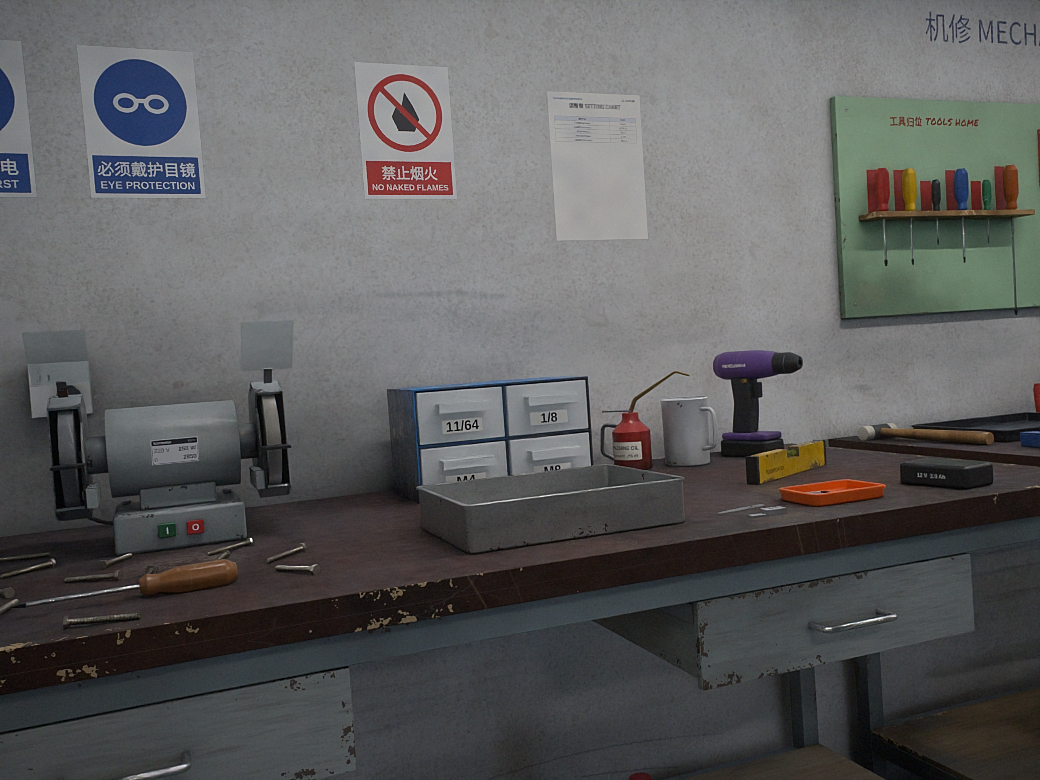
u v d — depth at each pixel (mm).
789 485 1464
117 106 1567
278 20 1662
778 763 1941
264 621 919
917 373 2217
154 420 1280
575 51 1876
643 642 1292
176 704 911
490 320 1818
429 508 1247
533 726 1864
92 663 863
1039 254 2331
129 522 1251
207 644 900
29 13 1519
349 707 973
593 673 1912
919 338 2218
